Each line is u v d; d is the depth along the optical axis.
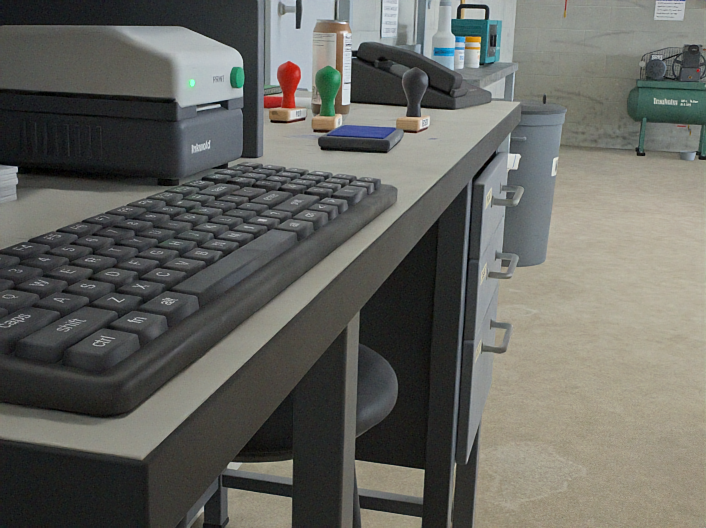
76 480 0.307
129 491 0.303
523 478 2.283
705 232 5.105
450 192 0.914
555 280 4.055
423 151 1.026
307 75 2.222
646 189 6.398
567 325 3.454
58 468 0.308
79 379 0.328
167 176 0.763
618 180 6.735
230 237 0.511
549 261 4.376
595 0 8.256
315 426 0.703
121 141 0.765
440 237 1.326
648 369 3.036
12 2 0.962
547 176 4.186
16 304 0.380
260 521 2.052
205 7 0.914
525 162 4.114
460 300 1.341
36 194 0.722
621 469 2.345
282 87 1.259
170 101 0.745
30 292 0.400
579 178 6.769
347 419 0.706
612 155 8.025
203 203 0.595
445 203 0.888
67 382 0.328
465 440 1.436
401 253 0.693
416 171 0.889
